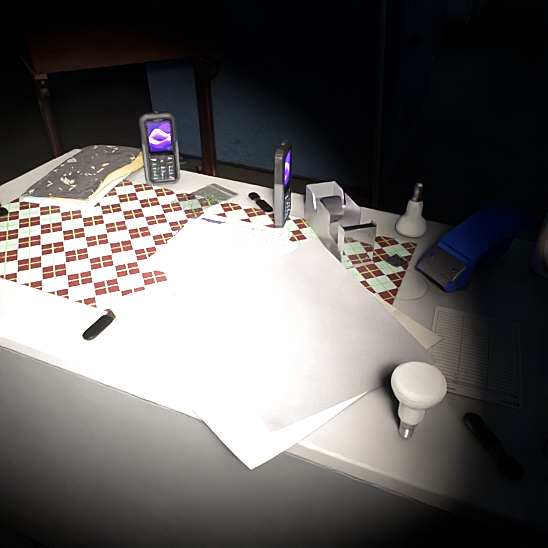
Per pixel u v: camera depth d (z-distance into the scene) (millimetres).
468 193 2577
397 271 716
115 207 853
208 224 792
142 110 3523
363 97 2162
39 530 1036
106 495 771
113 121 3338
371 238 701
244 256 721
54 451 751
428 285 694
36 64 1707
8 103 3599
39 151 2920
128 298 643
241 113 2432
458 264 661
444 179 2705
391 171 2544
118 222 813
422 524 486
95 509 827
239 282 669
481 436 487
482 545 467
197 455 583
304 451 493
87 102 3644
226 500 620
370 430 500
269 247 739
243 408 518
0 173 2677
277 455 516
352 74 2125
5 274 695
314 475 510
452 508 453
